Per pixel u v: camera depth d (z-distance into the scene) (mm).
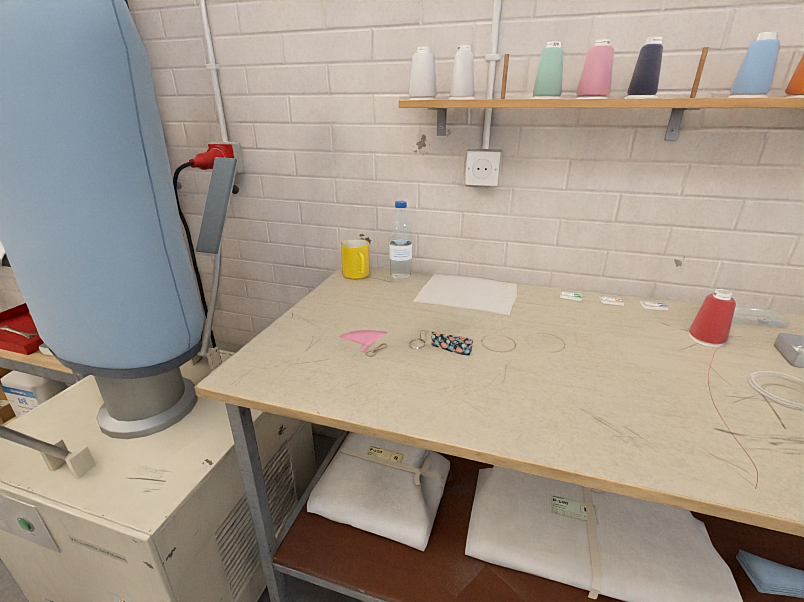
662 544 918
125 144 690
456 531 1010
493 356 810
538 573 887
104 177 685
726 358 802
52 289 768
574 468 560
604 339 868
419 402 685
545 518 976
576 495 1034
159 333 822
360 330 902
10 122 636
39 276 764
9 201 703
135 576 797
